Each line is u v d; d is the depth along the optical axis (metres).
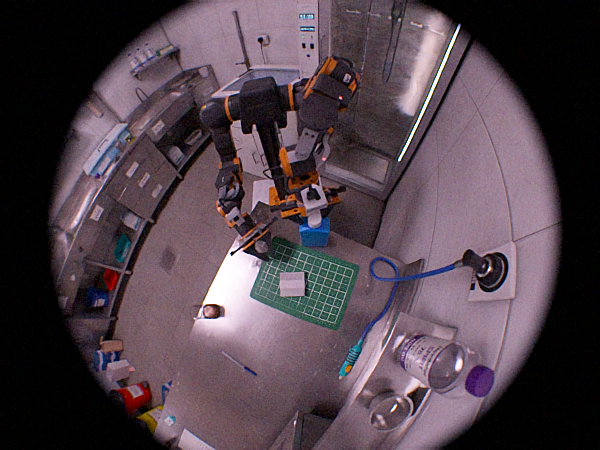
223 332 0.509
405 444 0.125
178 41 0.944
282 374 0.455
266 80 0.410
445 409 0.121
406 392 0.197
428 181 0.640
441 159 0.537
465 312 0.208
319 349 0.484
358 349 0.450
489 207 0.228
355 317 0.515
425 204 0.612
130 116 1.110
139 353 1.132
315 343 0.492
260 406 0.405
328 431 0.184
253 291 0.556
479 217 0.257
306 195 0.300
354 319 0.513
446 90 0.531
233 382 0.440
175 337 1.240
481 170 0.270
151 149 1.239
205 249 1.544
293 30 0.795
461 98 0.381
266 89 0.389
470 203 0.302
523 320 0.092
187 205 1.732
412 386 0.200
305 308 0.532
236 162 0.602
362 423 0.181
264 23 0.765
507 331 0.108
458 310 0.229
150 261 1.521
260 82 0.407
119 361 0.976
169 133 1.585
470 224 0.286
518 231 0.142
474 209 0.281
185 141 1.807
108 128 0.941
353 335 0.494
